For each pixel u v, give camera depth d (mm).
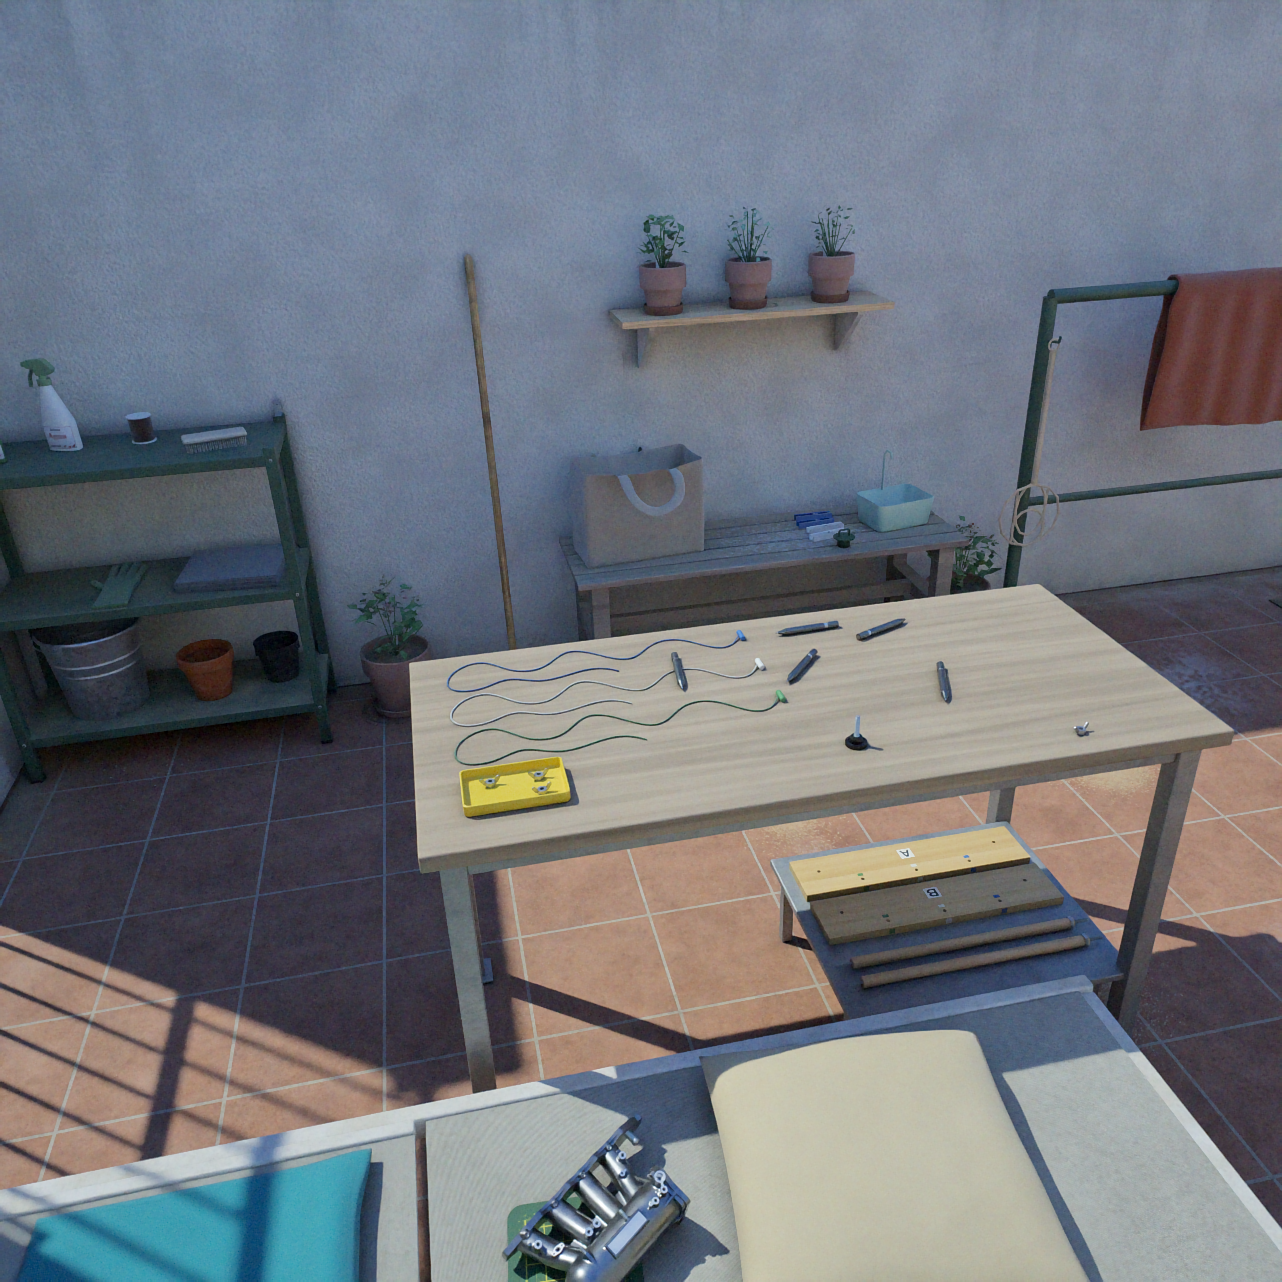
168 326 2911
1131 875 2567
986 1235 1346
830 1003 2240
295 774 3052
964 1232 1346
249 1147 1607
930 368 3435
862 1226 1349
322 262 2920
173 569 3107
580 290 3096
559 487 3349
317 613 3328
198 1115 2045
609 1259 1372
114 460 2777
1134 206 3339
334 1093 2079
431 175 2881
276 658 3186
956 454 3594
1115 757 1712
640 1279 1414
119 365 2928
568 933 2447
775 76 2953
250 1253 1454
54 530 3086
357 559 3315
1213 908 2460
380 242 2928
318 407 3087
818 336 3309
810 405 3405
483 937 2444
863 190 3141
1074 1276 1328
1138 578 3986
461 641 3515
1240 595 3887
